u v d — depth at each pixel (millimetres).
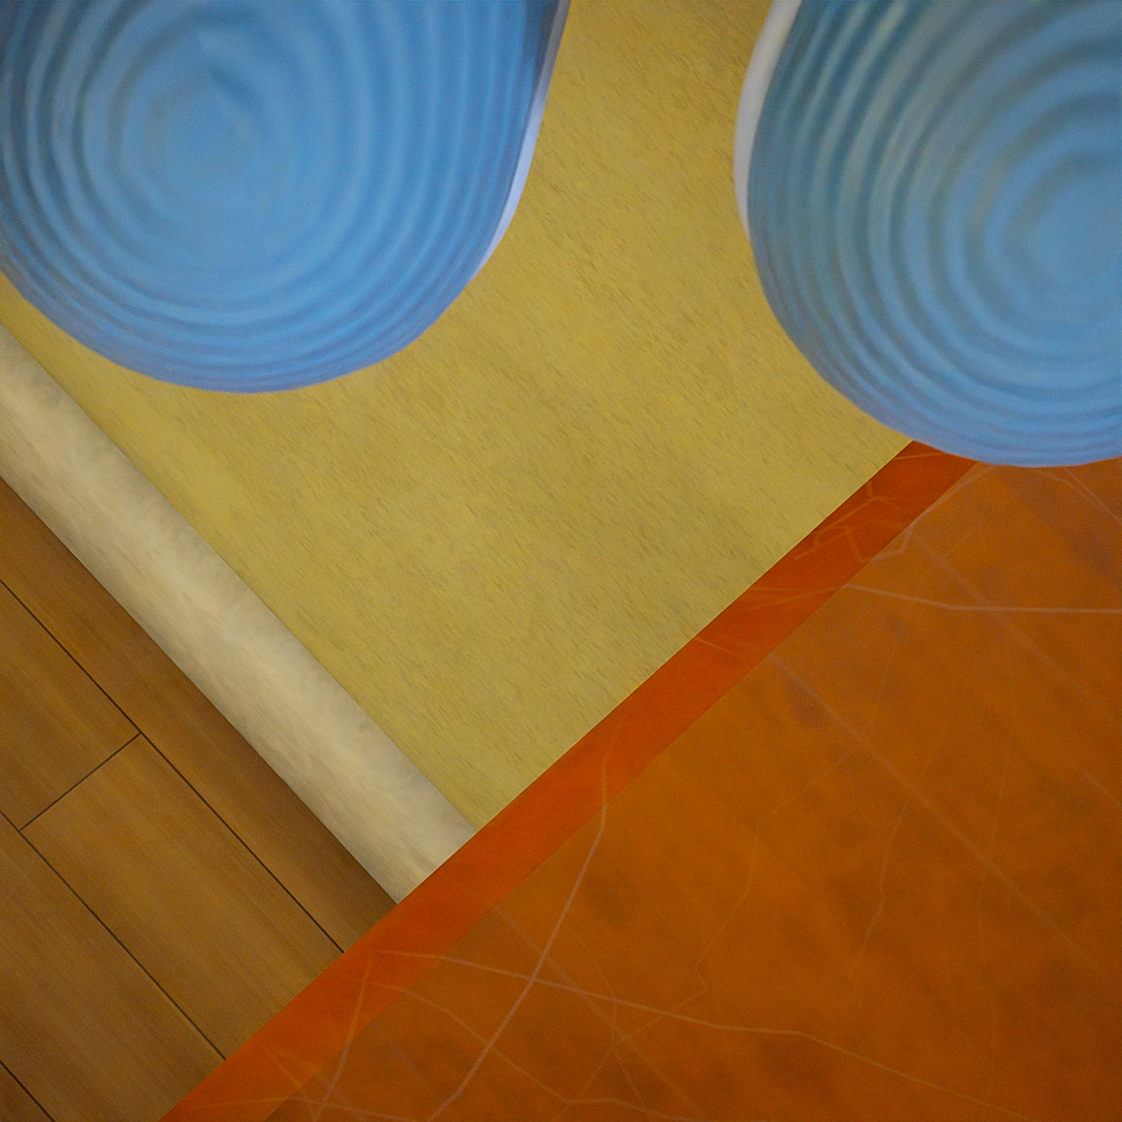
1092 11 53
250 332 60
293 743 1058
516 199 65
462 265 62
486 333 755
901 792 195
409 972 182
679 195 637
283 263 58
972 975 191
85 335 62
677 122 618
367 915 1087
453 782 1006
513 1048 181
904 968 190
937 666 199
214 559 1038
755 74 60
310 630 1016
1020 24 53
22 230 59
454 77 59
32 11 57
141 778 1086
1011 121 53
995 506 206
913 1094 186
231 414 936
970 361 56
